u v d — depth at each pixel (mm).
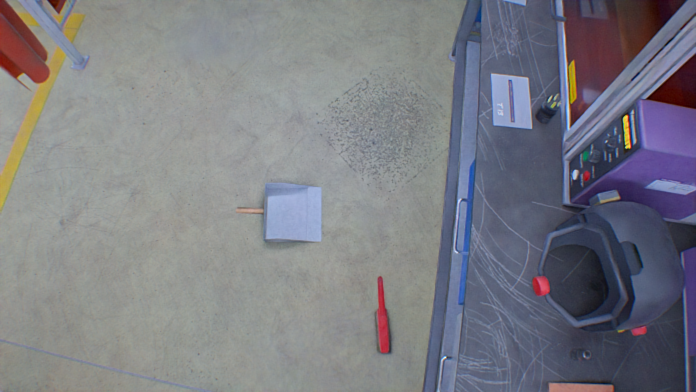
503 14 1245
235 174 1954
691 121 764
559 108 1066
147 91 2094
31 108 2065
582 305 975
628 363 930
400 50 2173
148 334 1723
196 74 2124
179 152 1987
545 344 947
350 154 1988
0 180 1937
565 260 1010
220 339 1723
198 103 2071
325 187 1936
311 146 1999
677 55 666
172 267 1816
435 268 1824
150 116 2048
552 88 1164
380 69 2135
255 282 1800
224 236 1862
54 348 1694
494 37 1216
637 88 771
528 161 1092
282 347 1717
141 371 1674
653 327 956
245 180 1945
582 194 979
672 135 754
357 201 1917
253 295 1783
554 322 963
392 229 1877
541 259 837
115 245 1843
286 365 1694
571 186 1030
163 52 2169
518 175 1079
